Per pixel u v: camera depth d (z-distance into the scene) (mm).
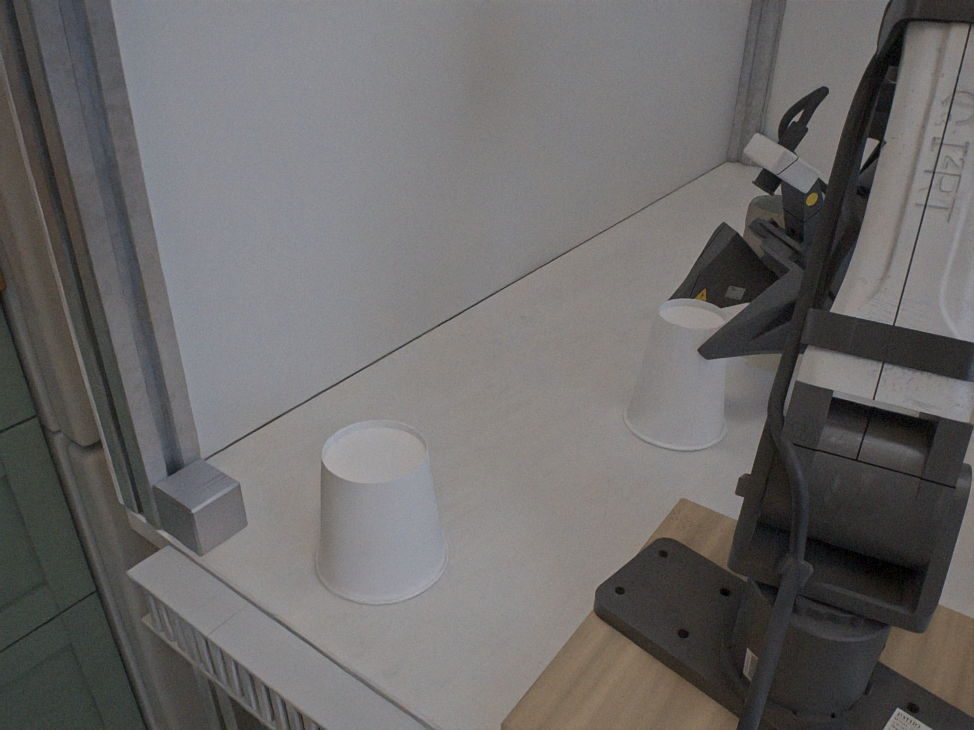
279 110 497
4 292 758
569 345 690
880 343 294
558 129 786
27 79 353
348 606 424
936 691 364
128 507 488
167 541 471
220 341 517
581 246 900
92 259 383
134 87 413
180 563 454
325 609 422
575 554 462
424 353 673
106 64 358
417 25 575
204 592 435
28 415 823
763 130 1219
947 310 288
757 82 1158
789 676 327
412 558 423
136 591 919
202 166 463
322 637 405
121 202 388
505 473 529
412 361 661
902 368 293
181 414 459
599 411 598
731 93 1163
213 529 454
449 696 375
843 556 335
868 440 302
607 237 927
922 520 289
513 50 682
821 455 305
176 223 461
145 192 395
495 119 692
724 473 532
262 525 480
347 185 568
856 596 308
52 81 340
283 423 577
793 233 524
